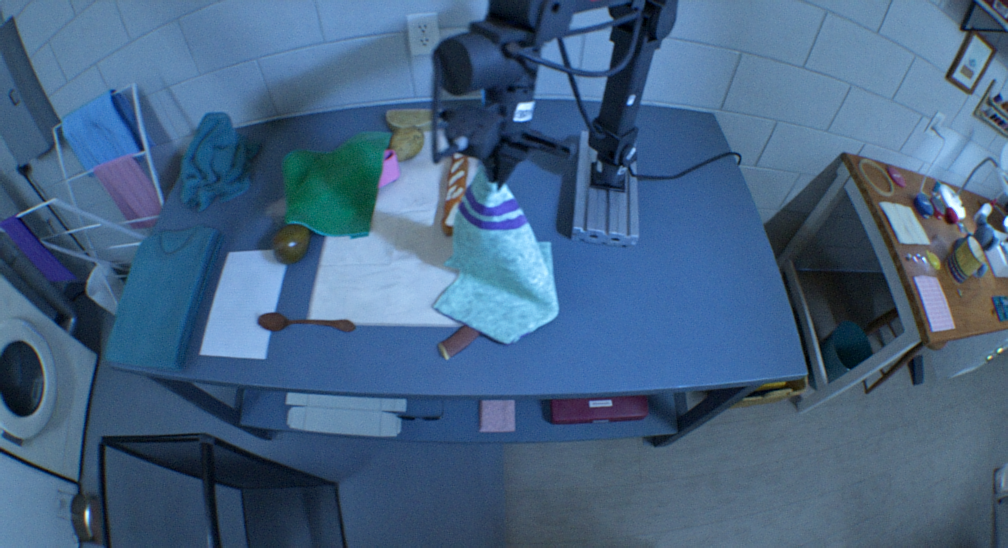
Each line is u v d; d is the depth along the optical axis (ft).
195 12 2.171
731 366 2.357
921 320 2.767
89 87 2.268
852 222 4.876
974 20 1.743
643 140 3.248
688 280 2.629
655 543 4.106
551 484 4.436
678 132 3.334
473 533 4.136
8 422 2.093
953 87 2.588
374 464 4.439
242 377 2.196
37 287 3.426
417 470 4.443
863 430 4.672
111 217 4.030
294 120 3.323
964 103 2.706
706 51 2.982
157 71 2.509
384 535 4.051
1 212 2.984
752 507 4.265
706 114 3.504
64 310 4.139
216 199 2.870
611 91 2.151
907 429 4.626
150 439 2.057
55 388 3.313
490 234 2.045
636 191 2.791
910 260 3.068
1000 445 4.225
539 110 3.371
